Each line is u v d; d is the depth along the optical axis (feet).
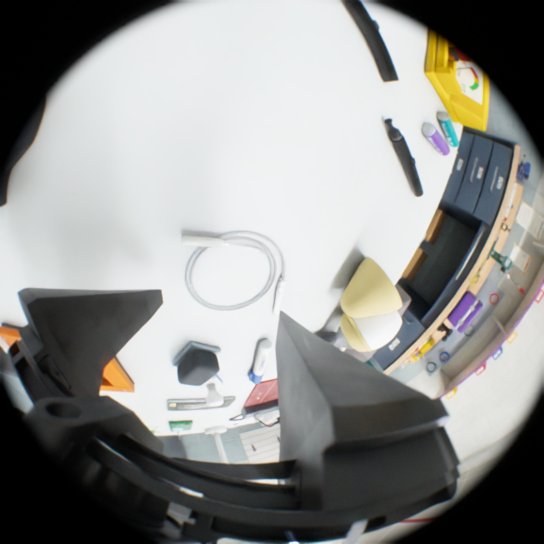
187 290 0.478
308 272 0.614
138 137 0.220
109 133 0.184
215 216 0.390
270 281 0.574
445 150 0.420
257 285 0.564
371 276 0.569
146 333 0.508
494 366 2.188
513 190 1.166
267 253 0.506
